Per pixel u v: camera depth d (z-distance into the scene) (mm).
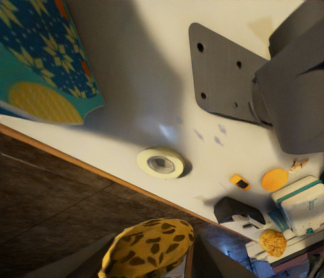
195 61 108
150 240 78
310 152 87
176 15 94
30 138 116
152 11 89
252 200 321
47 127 114
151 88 117
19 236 975
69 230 1087
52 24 72
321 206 313
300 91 56
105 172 158
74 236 1153
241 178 233
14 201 788
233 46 109
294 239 609
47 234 1044
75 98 87
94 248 57
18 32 59
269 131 191
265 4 103
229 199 265
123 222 1225
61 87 78
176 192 219
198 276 80
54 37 73
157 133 145
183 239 90
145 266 67
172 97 126
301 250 561
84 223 1084
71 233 1117
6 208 803
